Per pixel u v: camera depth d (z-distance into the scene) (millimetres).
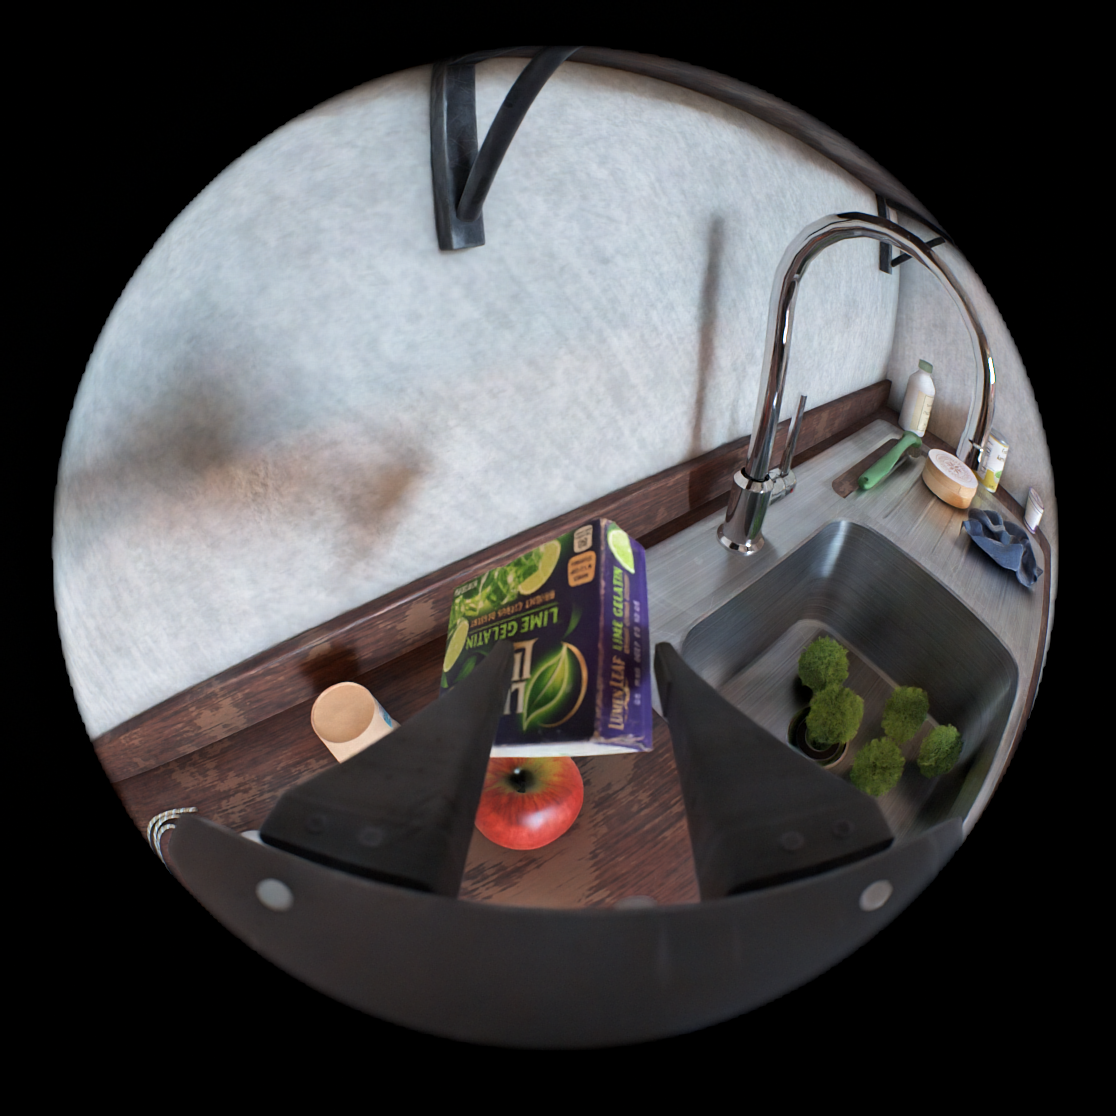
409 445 309
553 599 153
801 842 57
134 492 196
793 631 586
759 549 456
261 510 266
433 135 178
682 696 110
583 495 434
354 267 217
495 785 240
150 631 243
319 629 335
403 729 95
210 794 267
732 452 507
